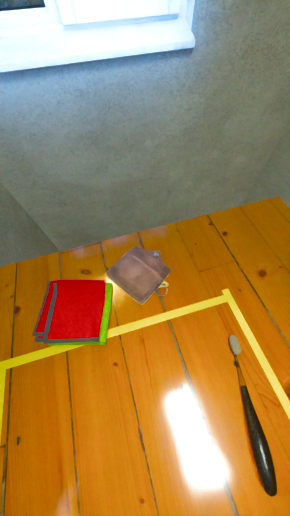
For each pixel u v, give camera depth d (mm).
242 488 228
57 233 1220
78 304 333
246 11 611
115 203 1150
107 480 234
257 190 1389
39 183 895
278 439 249
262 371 288
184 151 986
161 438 252
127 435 254
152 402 272
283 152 1121
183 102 785
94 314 320
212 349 305
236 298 346
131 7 571
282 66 782
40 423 263
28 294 358
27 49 552
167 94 742
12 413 269
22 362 300
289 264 379
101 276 374
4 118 655
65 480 235
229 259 387
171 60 658
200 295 350
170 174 1088
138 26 608
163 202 1275
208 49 663
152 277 363
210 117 874
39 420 264
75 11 546
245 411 259
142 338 315
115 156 895
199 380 284
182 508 221
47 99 647
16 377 291
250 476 233
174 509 221
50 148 780
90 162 883
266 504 221
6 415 268
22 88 606
